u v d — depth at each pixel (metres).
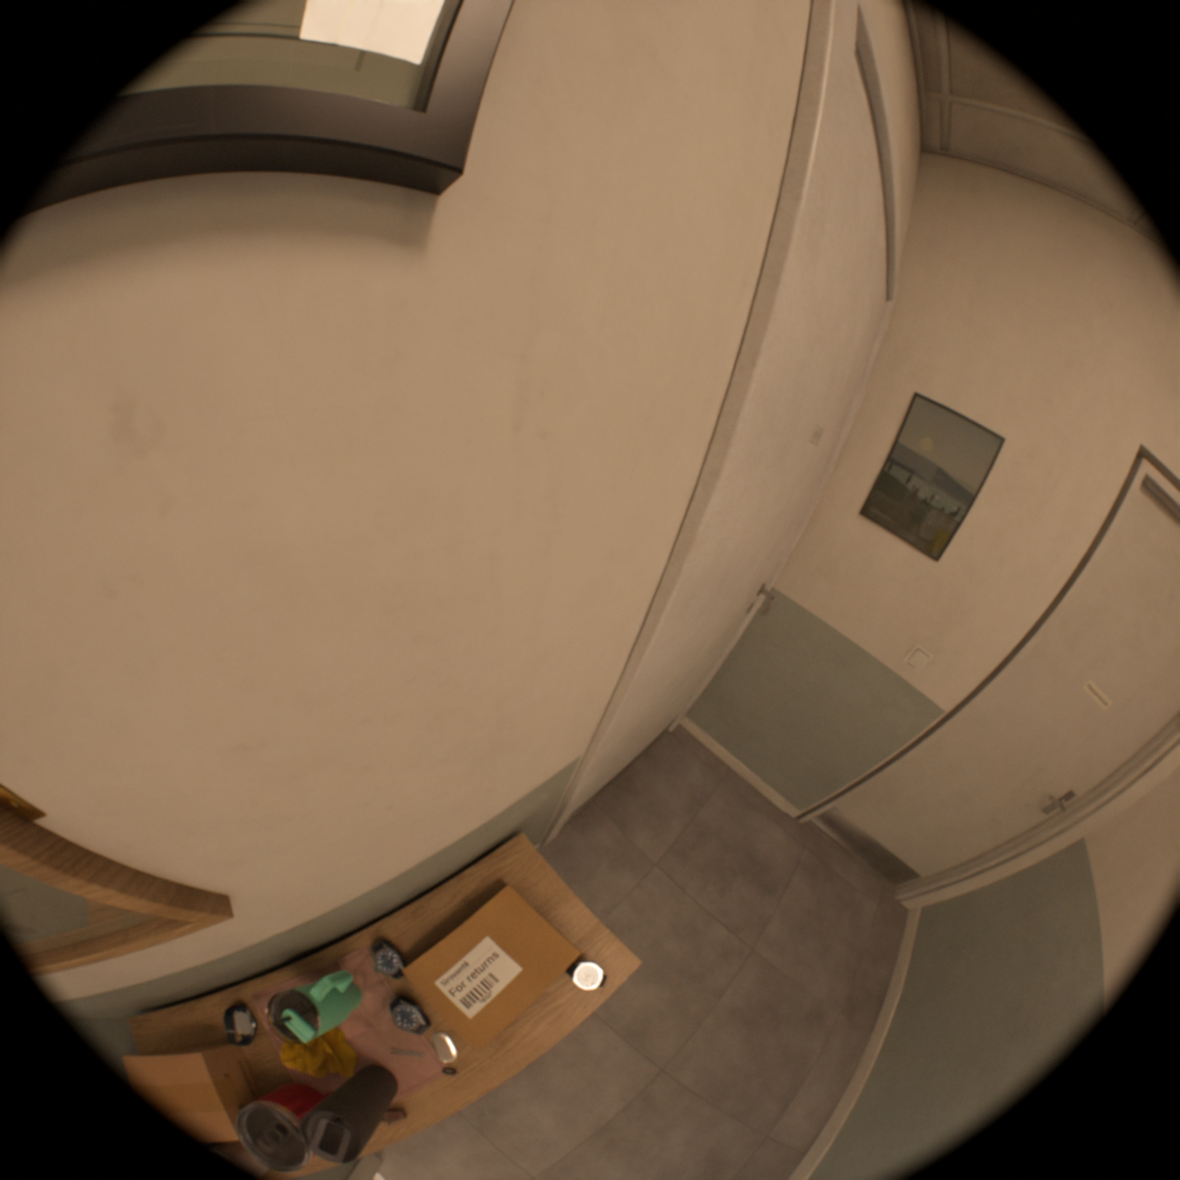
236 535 0.066
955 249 0.297
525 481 0.136
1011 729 0.528
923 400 0.572
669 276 0.114
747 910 0.912
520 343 0.097
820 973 0.627
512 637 0.193
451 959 0.299
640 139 0.060
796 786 1.240
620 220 0.083
